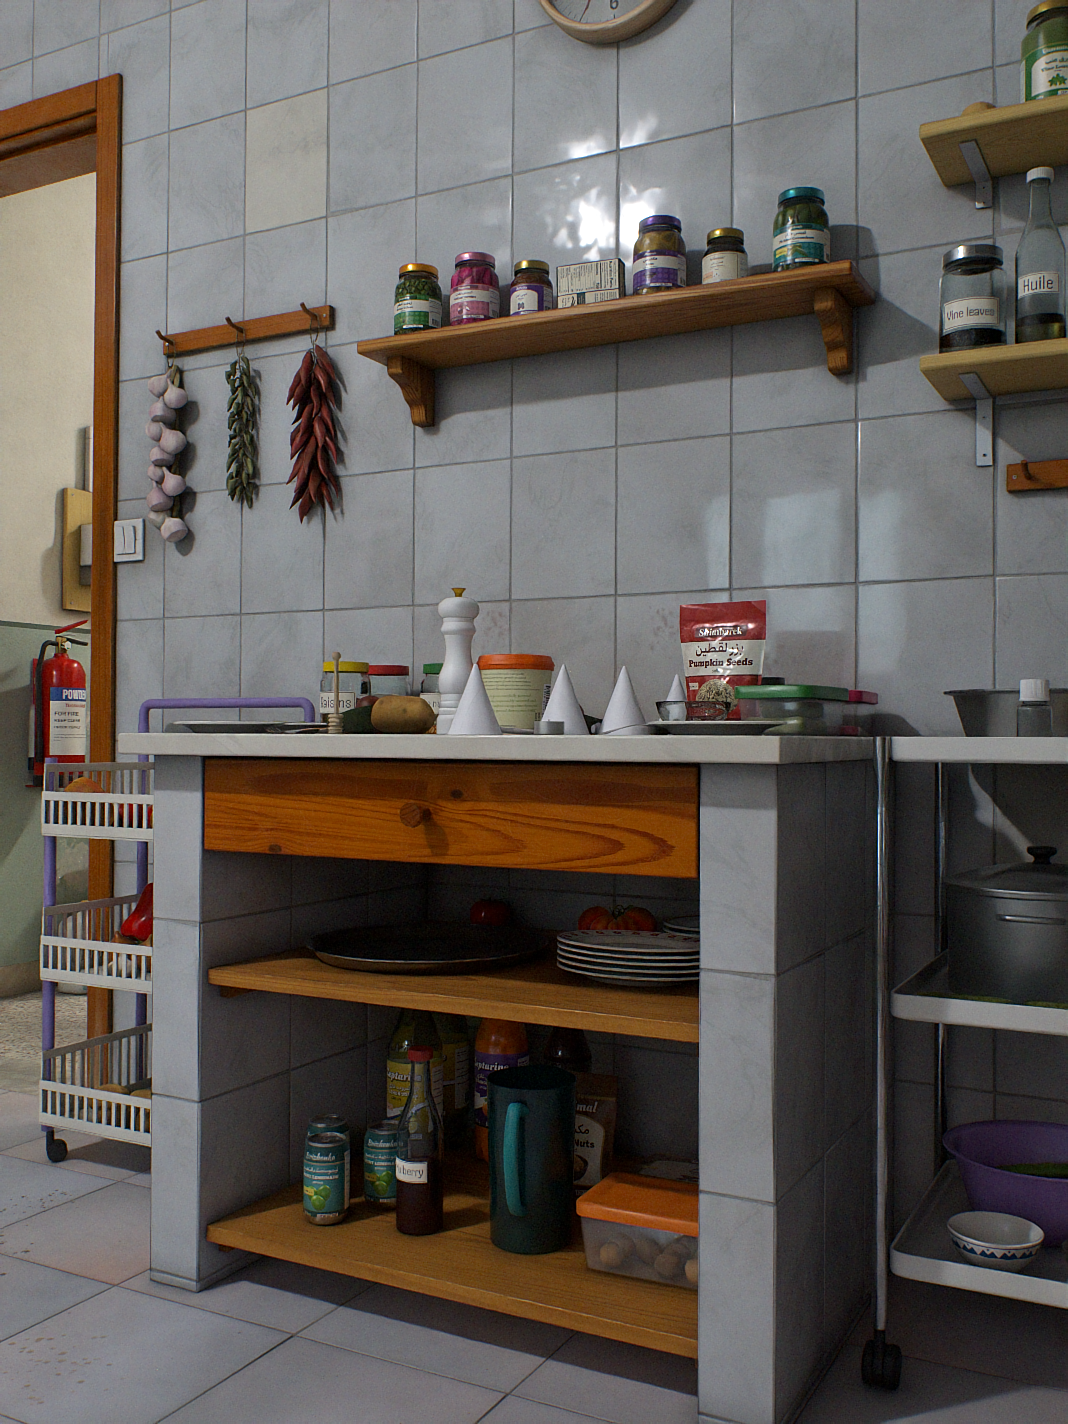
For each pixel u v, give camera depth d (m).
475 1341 1.663
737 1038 1.442
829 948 1.622
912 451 1.944
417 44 2.371
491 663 1.833
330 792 1.709
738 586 2.068
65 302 4.050
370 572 2.400
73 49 2.782
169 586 2.630
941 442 1.924
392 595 2.376
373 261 2.408
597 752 1.472
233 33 2.574
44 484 3.978
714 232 1.983
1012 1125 1.795
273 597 2.505
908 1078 1.933
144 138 2.683
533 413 2.245
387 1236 1.778
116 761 2.691
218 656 2.567
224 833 1.792
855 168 1.990
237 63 2.568
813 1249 1.554
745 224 2.071
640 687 2.144
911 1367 1.598
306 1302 1.775
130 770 2.524
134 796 2.233
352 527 2.421
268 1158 1.937
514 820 1.580
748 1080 1.435
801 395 2.024
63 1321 1.711
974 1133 1.776
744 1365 1.433
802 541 2.020
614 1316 1.535
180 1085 1.821
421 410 2.310
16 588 3.885
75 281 4.086
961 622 1.907
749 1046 1.435
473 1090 2.281
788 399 2.034
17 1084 2.872
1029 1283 1.459
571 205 2.217
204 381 2.595
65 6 2.796
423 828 1.641
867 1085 1.789
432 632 2.335
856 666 1.980
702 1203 1.459
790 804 1.472
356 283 2.425
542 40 2.248
